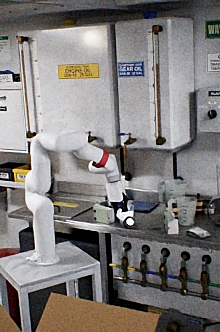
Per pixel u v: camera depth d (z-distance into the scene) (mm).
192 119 2653
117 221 2631
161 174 2867
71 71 2667
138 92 2494
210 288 2410
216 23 2524
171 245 2467
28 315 2205
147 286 2594
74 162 3164
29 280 2199
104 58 2550
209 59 2577
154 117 2477
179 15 2613
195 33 2591
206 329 2935
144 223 2578
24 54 2803
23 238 2904
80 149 2407
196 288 2449
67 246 2565
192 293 2416
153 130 2495
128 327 1270
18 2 1920
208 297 2375
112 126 2615
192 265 2433
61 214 2773
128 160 2959
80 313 1341
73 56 2642
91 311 1333
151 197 2915
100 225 2552
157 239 2397
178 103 2481
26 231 2916
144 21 2397
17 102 2995
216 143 2660
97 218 2639
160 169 2864
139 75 2469
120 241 2620
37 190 2289
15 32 3181
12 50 3224
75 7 2508
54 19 3008
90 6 2248
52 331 1338
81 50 2609
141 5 2613
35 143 2288
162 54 2386
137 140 2555
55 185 3282
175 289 2462
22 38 2722
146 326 1255
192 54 2592
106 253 2711
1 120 3091
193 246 2307
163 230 2464
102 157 2455
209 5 2523
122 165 2907
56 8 2561
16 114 3019
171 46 2367
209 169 2712
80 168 3150
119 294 2698
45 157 2274
